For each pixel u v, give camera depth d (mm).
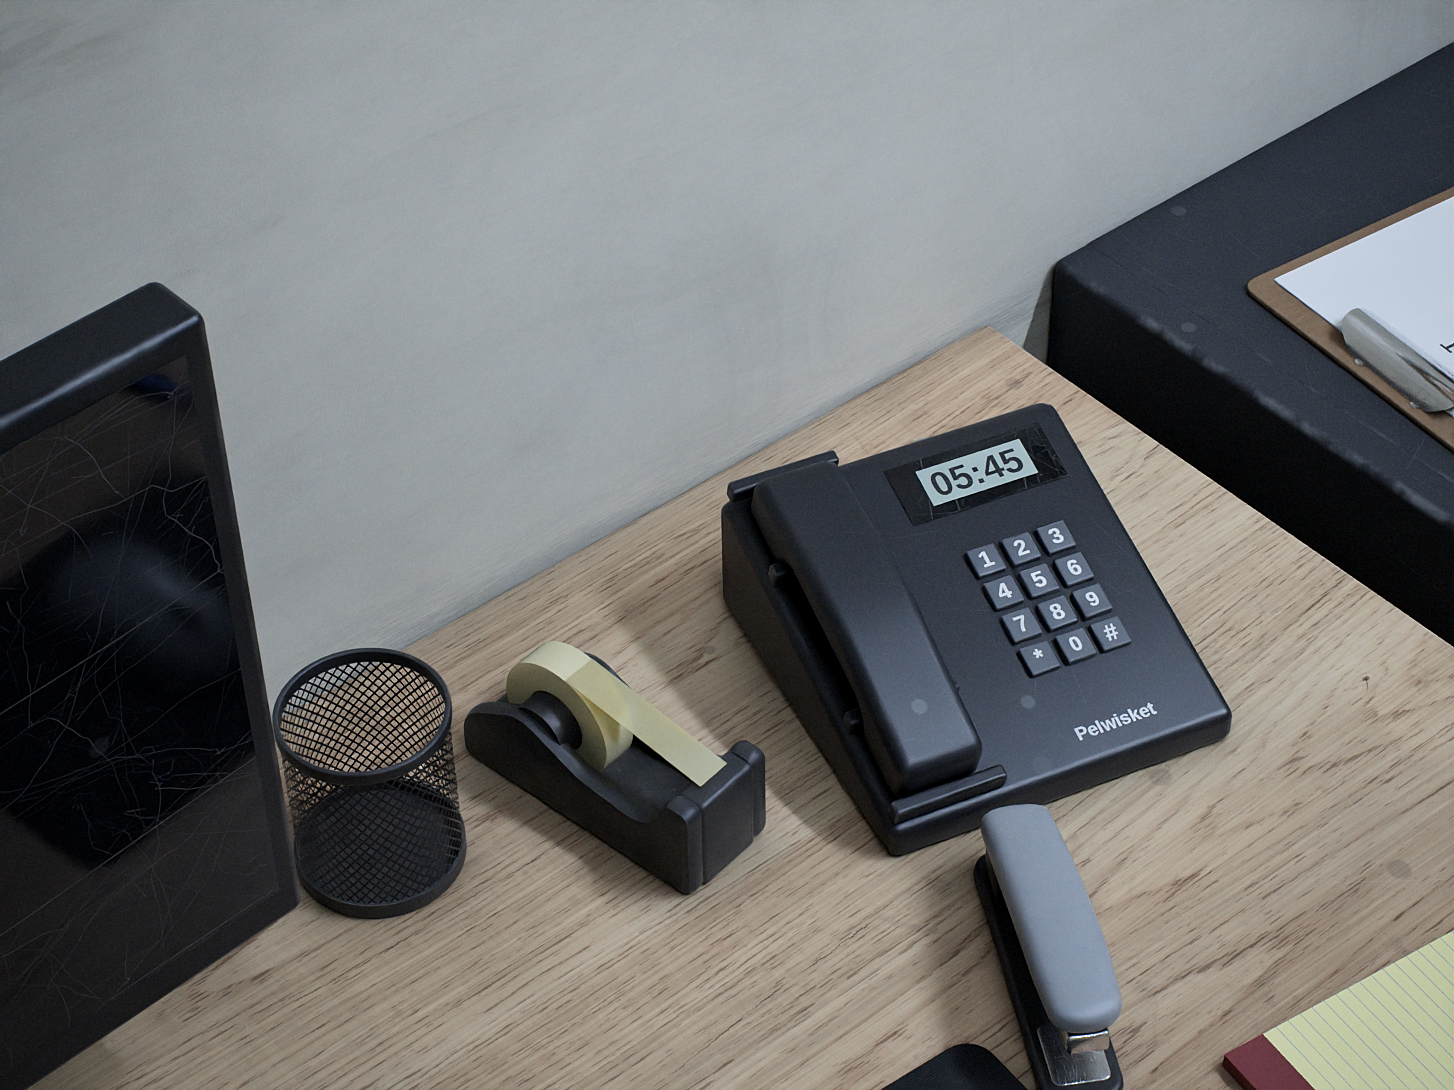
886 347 1677
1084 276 1723
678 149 1478
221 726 1176
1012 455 1532
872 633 1422
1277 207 1768
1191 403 1689
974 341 1711
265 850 1234
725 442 1626
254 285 1340
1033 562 1499
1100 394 1755
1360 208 1766
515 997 1363
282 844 1242
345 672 1401
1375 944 1377
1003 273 1714
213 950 1243
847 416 1664
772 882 1412
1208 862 1416
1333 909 1393
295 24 1277
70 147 1233
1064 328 1754
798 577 1450
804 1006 1356
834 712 1442
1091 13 1641
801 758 1471
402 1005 1361
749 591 1502
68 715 1111
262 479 1408
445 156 1376
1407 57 1879
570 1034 1347
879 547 1451
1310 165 1799
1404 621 1535
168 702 1147
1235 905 1396
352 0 1291
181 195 1285
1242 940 1380
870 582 1437
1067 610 1481
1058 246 1736
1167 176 1772
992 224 1683
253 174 1306
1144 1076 1324
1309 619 1537
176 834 1189
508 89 1380
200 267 1314
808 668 1455
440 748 1359
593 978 1371
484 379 1473
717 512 1606
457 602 1548
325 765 1473
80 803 1139
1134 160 1741
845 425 1658
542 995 1364
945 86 1590
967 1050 1331
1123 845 1425
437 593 1534
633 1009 1357
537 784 1443
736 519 1497
